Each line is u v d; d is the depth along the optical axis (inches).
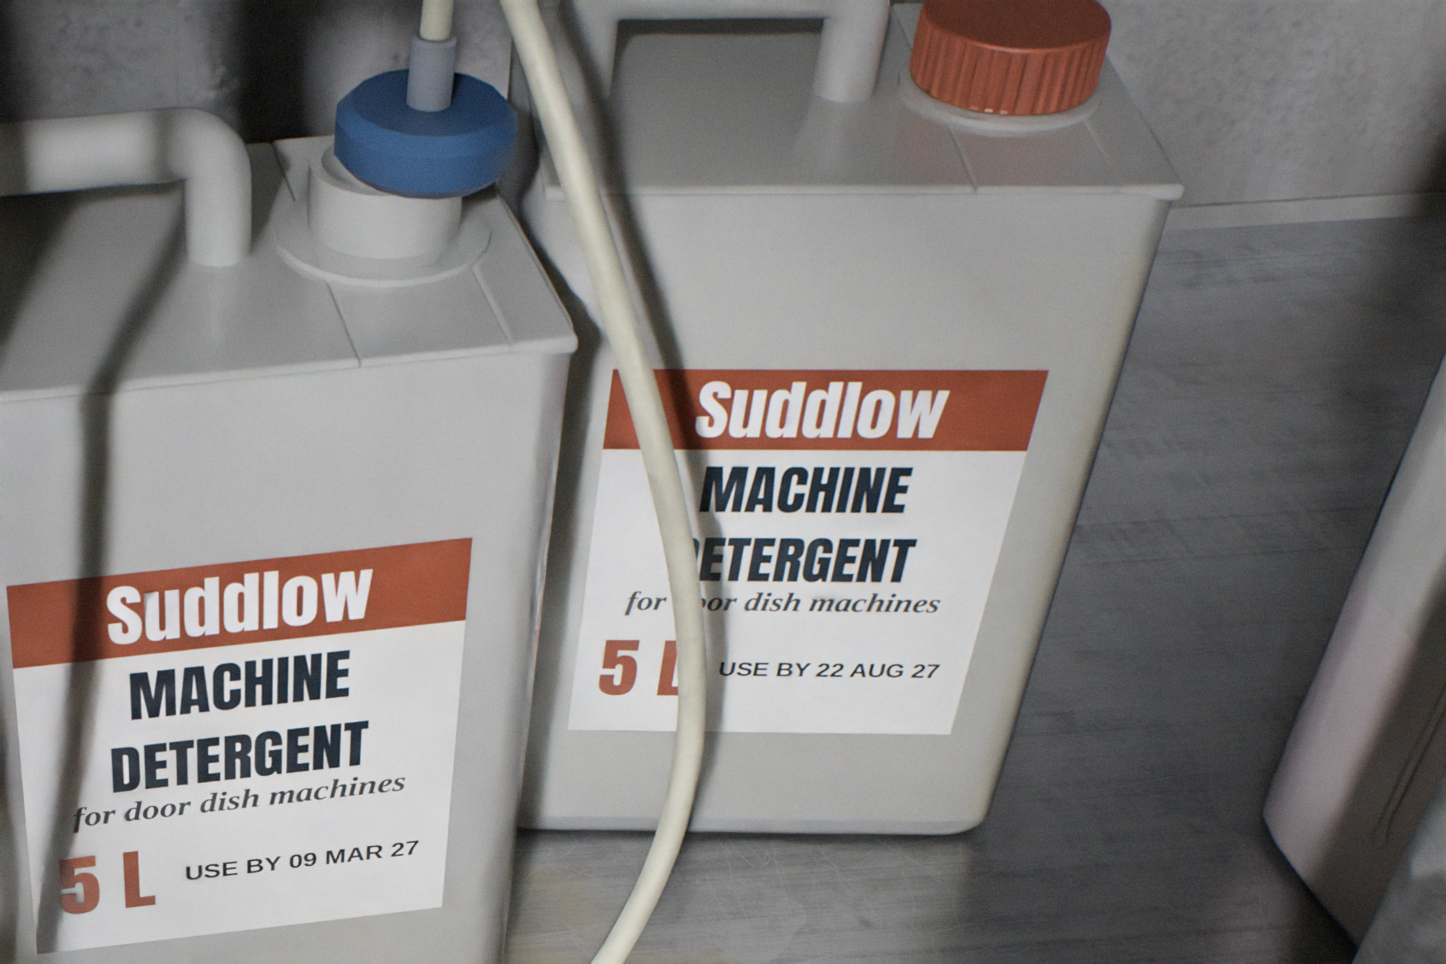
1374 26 44.81
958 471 27.99
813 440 27.81
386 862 27.96
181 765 26.47
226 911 28.15
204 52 43.64
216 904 28.05
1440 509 27.35
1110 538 37.31
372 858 27.88
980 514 28.38
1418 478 27.72
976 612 29.38
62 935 28.05
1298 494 38.07
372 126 23.71
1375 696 28.99
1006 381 27.12
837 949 30.62
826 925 30.96
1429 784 28.20
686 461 28.11
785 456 27.98
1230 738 33.55
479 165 23.67
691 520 28.69
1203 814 32.36
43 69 43.67
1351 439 39.22
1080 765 33.21
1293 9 44.47
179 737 26.18
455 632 25.69
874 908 31.17
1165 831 32.12
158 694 25.72
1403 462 28.07
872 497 28.31
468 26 43.63
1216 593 36.14
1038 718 34.02
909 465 27.97
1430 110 46.09
